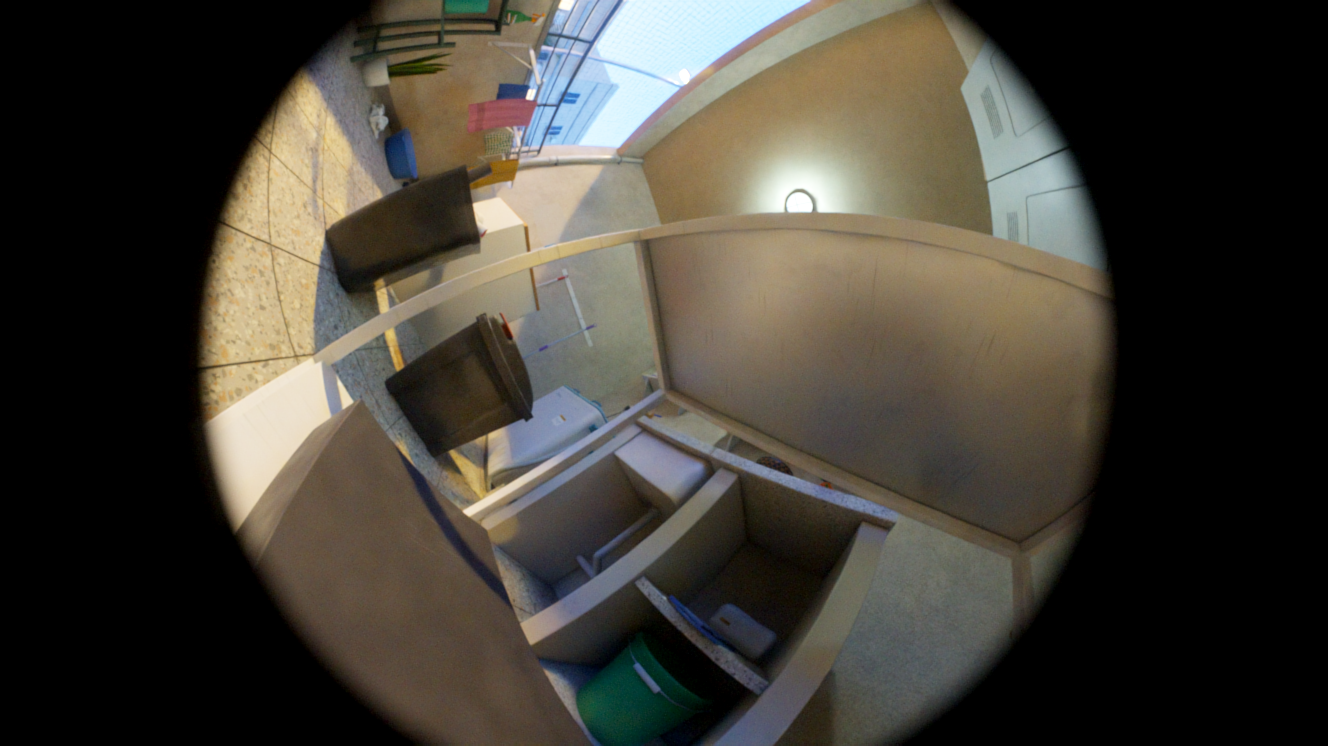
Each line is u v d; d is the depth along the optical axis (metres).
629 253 2.752
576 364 2.464
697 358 0.549
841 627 0.159
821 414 0.352
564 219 2.190
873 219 0.167
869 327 0.241
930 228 0.120
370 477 0.102
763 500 0.581
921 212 0.877
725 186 2.081
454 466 0.685
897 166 0.842
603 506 0.888
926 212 0.844
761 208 1.941
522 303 1.318
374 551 0.061
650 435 0.953
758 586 0.569
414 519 0.133
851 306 0.252
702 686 0.230
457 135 0.942
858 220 0.181
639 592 0.411
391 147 0.485
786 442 0.440
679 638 0.453
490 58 0.474
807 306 0.305
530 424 1.340
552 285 2.218
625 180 2.582
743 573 0.642
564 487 0.777
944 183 0.621
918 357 0.194
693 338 0.530
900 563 0.365
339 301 0.261
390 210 0.312
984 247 0.077
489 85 0.671
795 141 1.326
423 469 0.456
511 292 1.205
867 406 0.277
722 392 0.533
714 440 1.481
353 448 0.096
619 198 2.568
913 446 0.221
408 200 0.340
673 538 0.482
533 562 0.674
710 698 0.180
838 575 0.268
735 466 0.619
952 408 0.162
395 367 0.529
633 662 0.247
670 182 2.538
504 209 1.083
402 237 0.368
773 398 0.426
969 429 0.140
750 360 0.434
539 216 2.013
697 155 2.079
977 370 0.125
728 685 0.255
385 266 0.362
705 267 0.418
